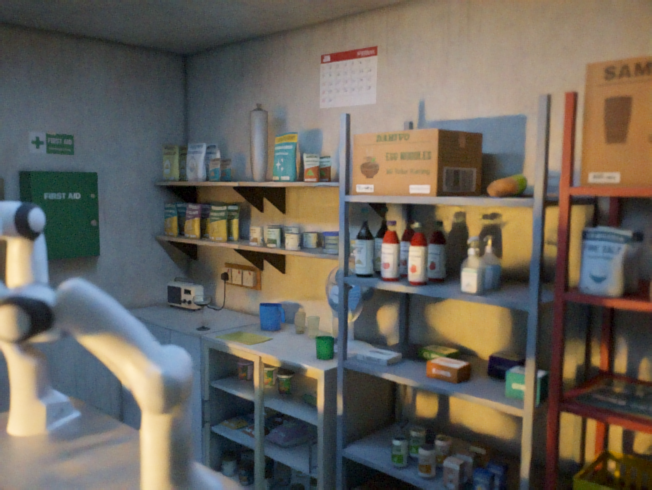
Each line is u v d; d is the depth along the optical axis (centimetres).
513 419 253.9
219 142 373.5
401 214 284.7
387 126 286.3
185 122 394.7
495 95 248.3
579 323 229.0
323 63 310.5
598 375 222.5
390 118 284.8
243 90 354.5
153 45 363.5
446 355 251.9
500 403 207.7
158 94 379.4
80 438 188.3
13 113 320.5
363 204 299.8
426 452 233.4
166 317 355.6
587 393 200.7
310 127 320.3
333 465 266.3
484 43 249.8
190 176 358.1
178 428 138.4
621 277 181.0
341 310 253.8
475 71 253.5
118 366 133.0
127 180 369.5
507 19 242.4
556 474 197.5
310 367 261.8
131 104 367.2
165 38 345.7
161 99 381.1
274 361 280.6
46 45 329.4
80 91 344.6
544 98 189.0
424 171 223.0
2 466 169.4
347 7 282.7
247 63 350.3
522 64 239.6
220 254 381.4
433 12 264.9
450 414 274.8
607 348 222.7
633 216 216.2
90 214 339.1
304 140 324.0
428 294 224.0
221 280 382.8
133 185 372.5
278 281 346.5
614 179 179.3
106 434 191.4
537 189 192.7
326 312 322.6
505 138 246.8
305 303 333.0
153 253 386.2
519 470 242.5
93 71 349.0
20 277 187.5
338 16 297.9
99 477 163.4
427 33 267.8
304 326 334.9
